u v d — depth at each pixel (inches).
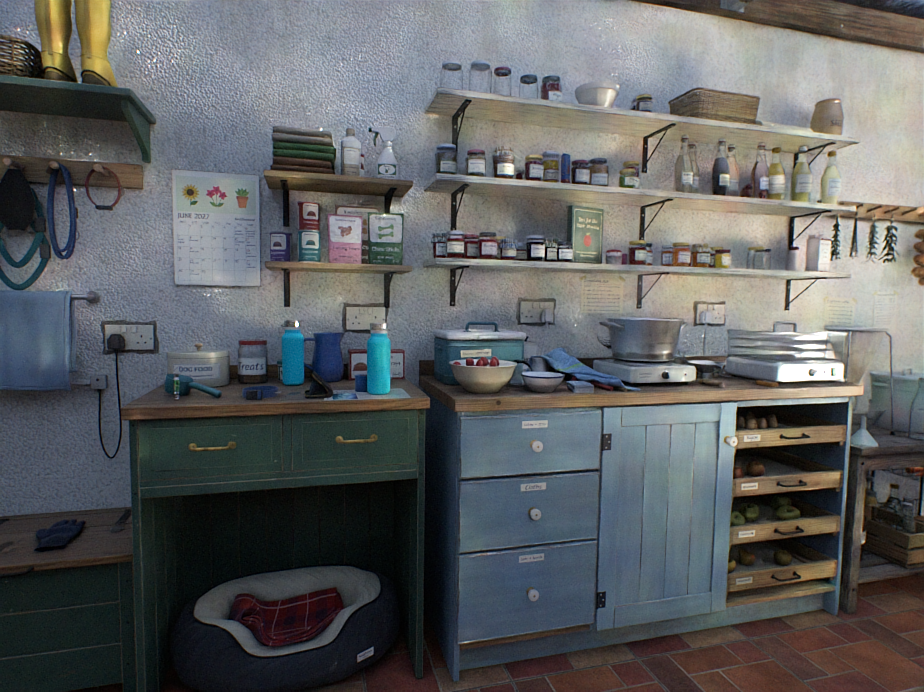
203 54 72.96
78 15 60.51
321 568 77.97
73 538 64.28
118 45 70.33
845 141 91.67
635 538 71.43
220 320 76.08
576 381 71.84
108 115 68.63
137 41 70.85
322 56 76.89
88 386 72.46
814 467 84.70
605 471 69.19
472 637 66.15
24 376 67.14
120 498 74.52
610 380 71.30
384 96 79.53
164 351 74.53
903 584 92.12
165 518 67.52
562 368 77.33
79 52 69.27
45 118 68.87
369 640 67.36
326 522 81.45
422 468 65.31
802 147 91.90
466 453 64.10
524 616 67.78
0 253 68.74
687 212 94.36
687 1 89.16
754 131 87.14
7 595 58.72
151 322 73.70
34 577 59.26
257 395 60.43
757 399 74.33
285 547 80.16
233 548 78.24
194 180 73.37
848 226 103.83
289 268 71.29
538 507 67.11
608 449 69.00
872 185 104.58
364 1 77.79
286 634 70.42
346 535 82.40
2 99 63.60
